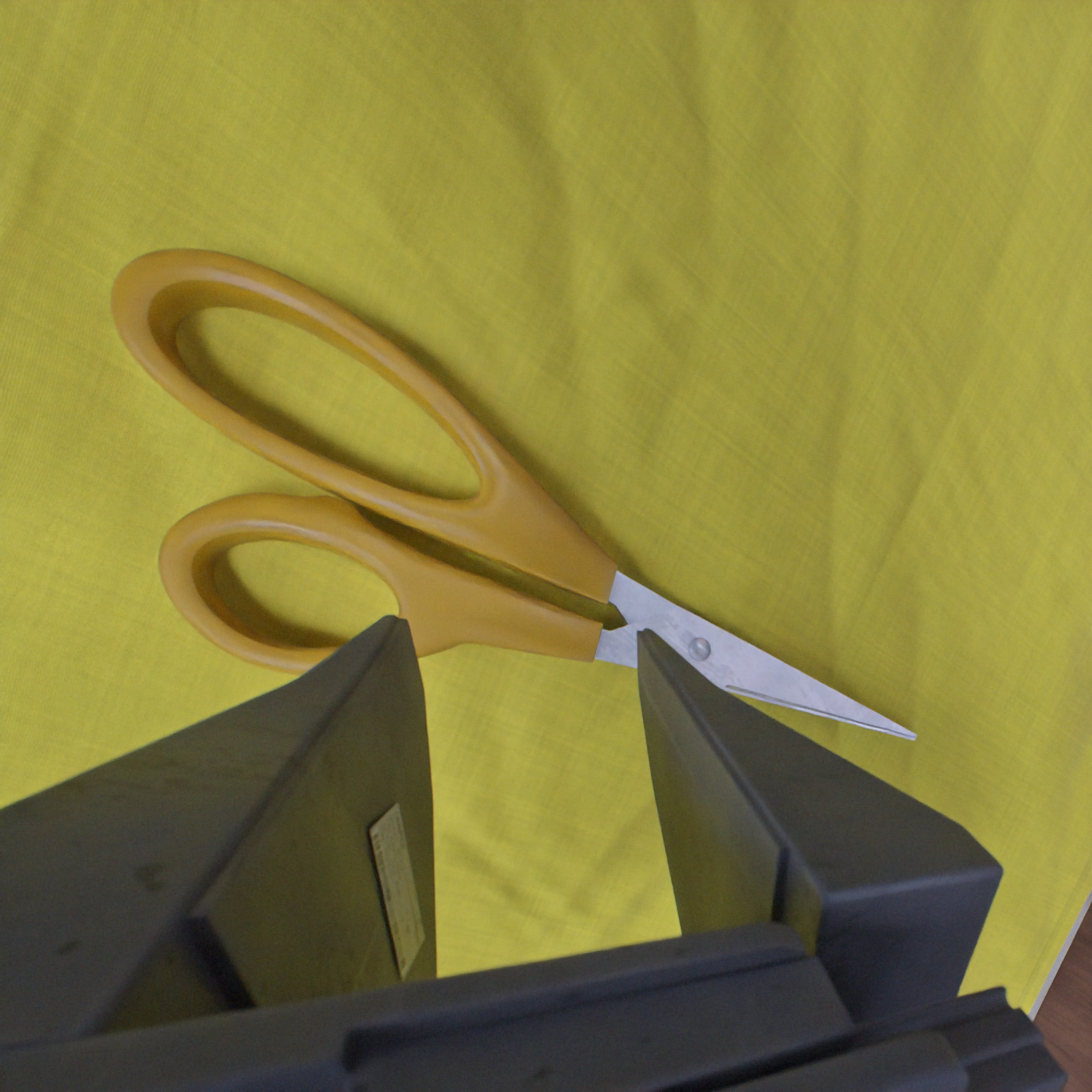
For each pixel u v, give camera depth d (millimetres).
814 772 69
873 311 176
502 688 158
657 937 199
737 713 80
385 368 123
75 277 109
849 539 192
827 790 66
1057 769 266
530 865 174
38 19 100
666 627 166
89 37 103
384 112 121
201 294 110
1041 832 273
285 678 138
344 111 118
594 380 149
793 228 160
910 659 215
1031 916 286
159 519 122
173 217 112
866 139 162
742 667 180
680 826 92
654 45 137
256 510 119
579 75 133
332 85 117
